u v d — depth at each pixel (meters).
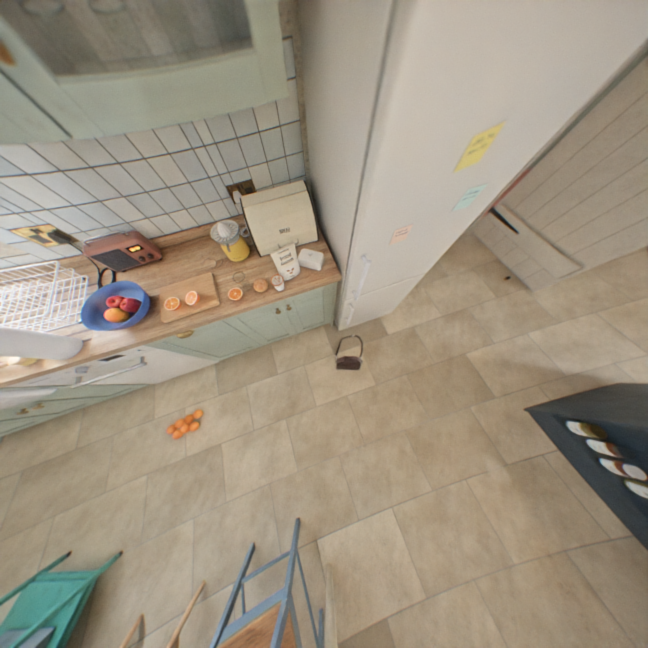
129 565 1.329
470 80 0.385
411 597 1.191
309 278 0.966
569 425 1.283
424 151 0.466
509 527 1.270
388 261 0.879
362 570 1.232
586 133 1.351
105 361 1.011
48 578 1.251
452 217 0.741
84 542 1.391
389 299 1.397
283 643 0.865
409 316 1.809
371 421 1.508
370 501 1.337
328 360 1.706
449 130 0.446
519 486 1.332
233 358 1.772
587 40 0.417
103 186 0.822
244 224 1.133
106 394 1.470
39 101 0.461
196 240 1.114
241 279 0.992
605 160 1.320
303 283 0.958
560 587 1.195
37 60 0.429
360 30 0.389
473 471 1.366
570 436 1.286
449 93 0.388
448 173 0.549
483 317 1.759
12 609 1.215
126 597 1.285
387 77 0.352
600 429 1.209
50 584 1.228
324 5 0.482
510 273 1.903
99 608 1.284
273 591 1.230
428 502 1.320
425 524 1.285
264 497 1.382
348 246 0.781
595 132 1.326
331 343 1.762
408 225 0.691
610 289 1.782
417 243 0.823
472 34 0.337
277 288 0.918
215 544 1.320
